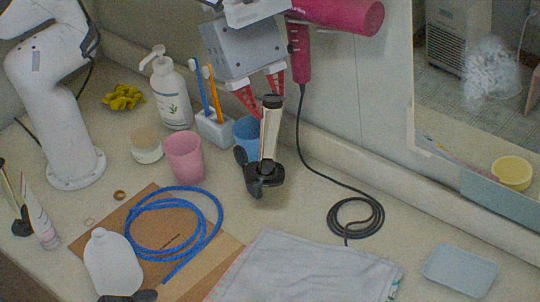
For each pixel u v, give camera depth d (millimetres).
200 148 1472
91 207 1502
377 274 1273
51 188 1557
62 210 1506
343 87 1358
